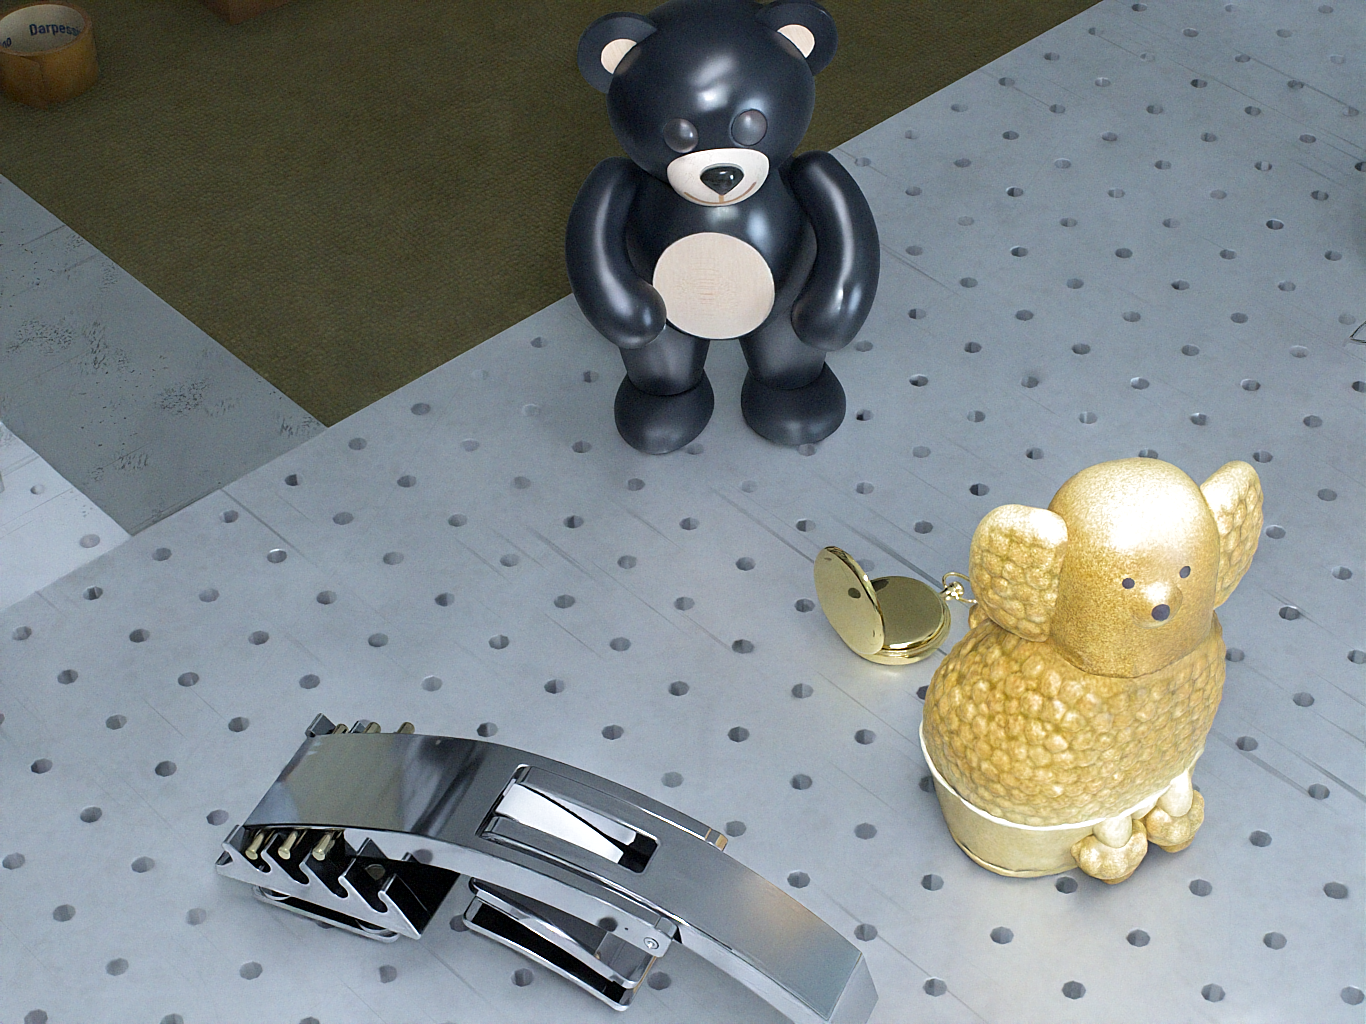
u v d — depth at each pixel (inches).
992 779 28.30
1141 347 36.25
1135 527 26.44
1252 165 39.28
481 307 83.38
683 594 32.95
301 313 83.37
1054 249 37.90
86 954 29.05
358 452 35.03
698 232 32.63
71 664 32.30
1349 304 36.84
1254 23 42.09
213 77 93.26
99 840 30.24
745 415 35.13
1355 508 33.81
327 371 81.26
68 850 30.14
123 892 29.68
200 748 31.25
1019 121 40.24
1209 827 30.01
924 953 28.81
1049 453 34.71
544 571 33.31
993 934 29.12
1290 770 30.61
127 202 87.93
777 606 32.76
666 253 32.92
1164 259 37.67
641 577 33.19
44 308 52.95
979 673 28.27
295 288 84.31
